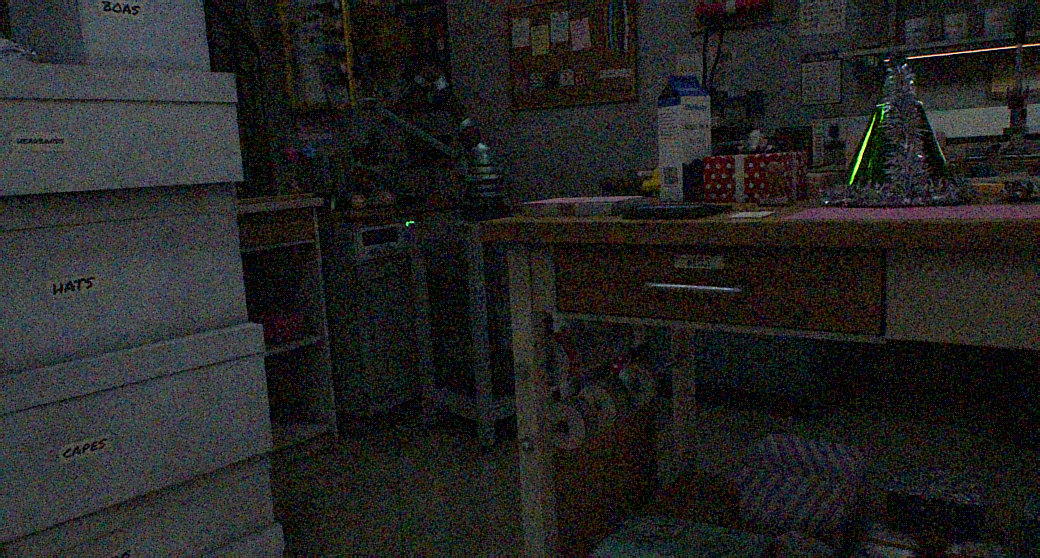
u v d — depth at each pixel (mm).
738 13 3331
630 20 3657
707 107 1442
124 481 1475
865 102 3166
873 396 3106
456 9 4221
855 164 1155
